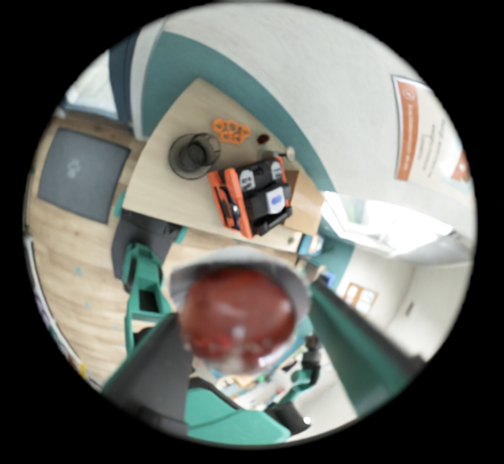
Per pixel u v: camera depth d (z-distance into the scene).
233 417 0.071
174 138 0.239
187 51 0.110
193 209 0.318
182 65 0.158
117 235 0.681
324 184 0.649
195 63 0.157
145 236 0.828
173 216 0.290
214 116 0.275
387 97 0.086
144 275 0.425
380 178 0.347
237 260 0.062
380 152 0.246
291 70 0.153
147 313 0.290
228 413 0.083
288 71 0.158
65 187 0.346
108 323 0.705
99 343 0.527
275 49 0.105
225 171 0.248
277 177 0.313
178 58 0.128
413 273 1.234
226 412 0.085
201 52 0.121
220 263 0.063
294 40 0.070
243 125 0.322
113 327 0.744
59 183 0.280
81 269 0.541
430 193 0.180
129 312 0.243
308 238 1.848
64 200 0.362
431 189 0.161
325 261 2.707
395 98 0.072
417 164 0.157
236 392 1.575
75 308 0.402
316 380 0.244
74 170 0.382
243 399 1.542
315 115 0.264
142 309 0.316
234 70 0.184
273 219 0.315
